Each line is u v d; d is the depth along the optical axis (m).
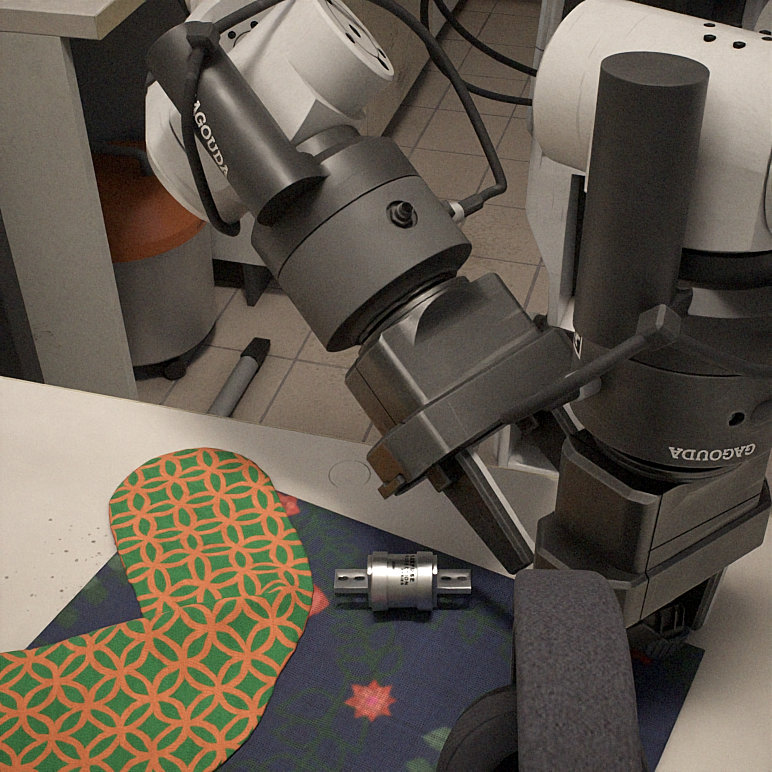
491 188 0.627
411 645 0.581
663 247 0.395
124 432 0.709
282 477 0.677
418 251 0.554
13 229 1.564
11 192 1.525
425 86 3.086
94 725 0.546
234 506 0.654
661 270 0.399
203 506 0.654
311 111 0.569
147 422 0.716
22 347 1.566
